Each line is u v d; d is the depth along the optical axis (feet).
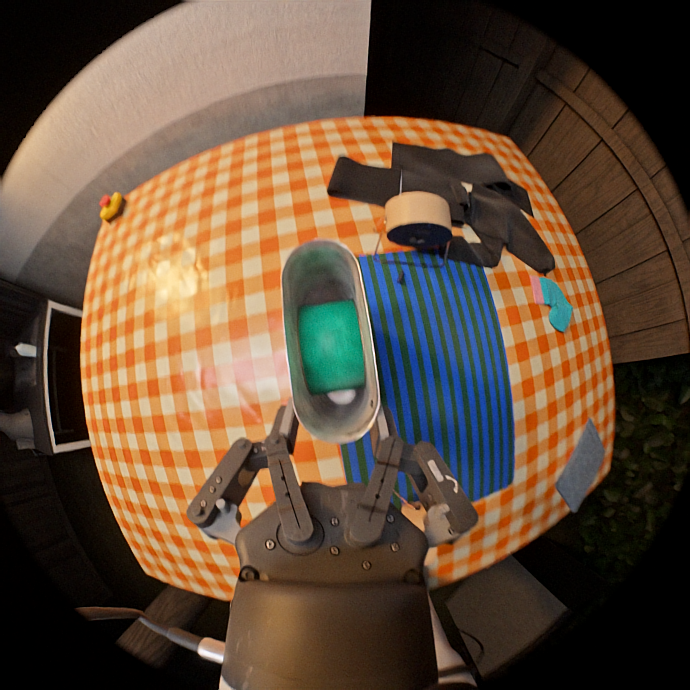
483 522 0.981
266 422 1.109
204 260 1.247
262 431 1.103
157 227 1.314
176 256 1.262
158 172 1.698
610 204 1.047
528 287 1.188
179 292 1.222
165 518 1.007
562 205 1.914
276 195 1.303
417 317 1.162
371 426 0.506
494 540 0.947
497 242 1.173
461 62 1.716
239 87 1.100
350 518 0.266
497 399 1.090
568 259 1.223
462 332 1.147
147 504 1.019
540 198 1.315
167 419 1.113
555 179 1.783
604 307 1.680
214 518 0.251
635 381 2.280
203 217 1.301
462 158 1.348
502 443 1.051
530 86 0.985
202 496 0.266
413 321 1.160
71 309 2.515
